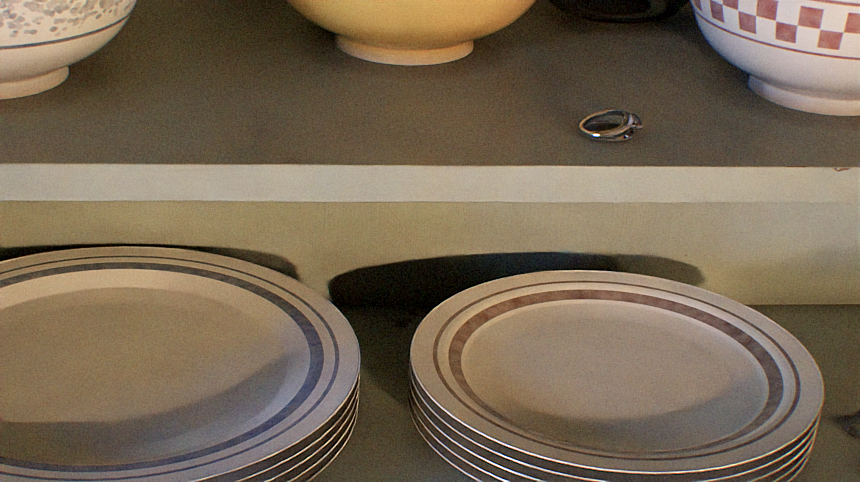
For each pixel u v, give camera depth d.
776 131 0.630
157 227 0.877
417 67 0.682
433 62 0.686
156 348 0.794
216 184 0.577
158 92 0.638
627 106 0.649
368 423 0.803
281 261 0.897
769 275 0.934
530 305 0.848
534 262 0.913
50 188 0.572
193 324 0.818
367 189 0.584
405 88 0.656
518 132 0.616
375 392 0.831
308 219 0.883
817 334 0.914
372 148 0.594
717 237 0.915
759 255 0.925
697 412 0.761
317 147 0.592
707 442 0.732
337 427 0.741
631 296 0.859
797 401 0.759
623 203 0.896
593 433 0.739
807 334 0.913
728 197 0.601
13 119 0.604
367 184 0.583
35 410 0.735
